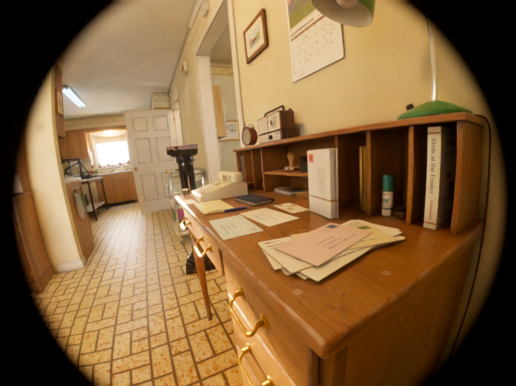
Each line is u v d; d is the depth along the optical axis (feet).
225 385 2.738
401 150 1.786
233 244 1.373
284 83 3.123
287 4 2.665
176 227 8.924
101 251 7.997
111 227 11.404
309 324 0.668
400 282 0.816
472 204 1.248
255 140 3.739
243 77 4.234
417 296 0.990
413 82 1.605
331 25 2.148
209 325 3.953
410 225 1.395
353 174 2.004
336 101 2.363
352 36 1.991
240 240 1.429
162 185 14.248
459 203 1.107
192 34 7.057
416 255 1.002
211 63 10.489
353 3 1.315
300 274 0.946
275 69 3.250
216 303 4.600
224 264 1.679
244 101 4.379
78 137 16.730
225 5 4.519
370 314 0.681
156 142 13.721
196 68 7.025
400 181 1.838
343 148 1.896
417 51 1.503
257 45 3.483
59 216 6.125
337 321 0.665
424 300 1.051
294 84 2.933
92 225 12.174
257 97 3.888
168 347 3.448
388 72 1.772
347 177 1.971
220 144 11.424
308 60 2.572
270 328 1.071
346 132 1.701
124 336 3.687
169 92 14.032
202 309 4.429
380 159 1.655
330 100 2.436
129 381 2.743
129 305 4.636
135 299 4.863
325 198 1.716
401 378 1.154
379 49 1.786
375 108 1.967
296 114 3.018
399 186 1.840
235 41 4.207
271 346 1.105
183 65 8.263
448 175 1.273
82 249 6.987
